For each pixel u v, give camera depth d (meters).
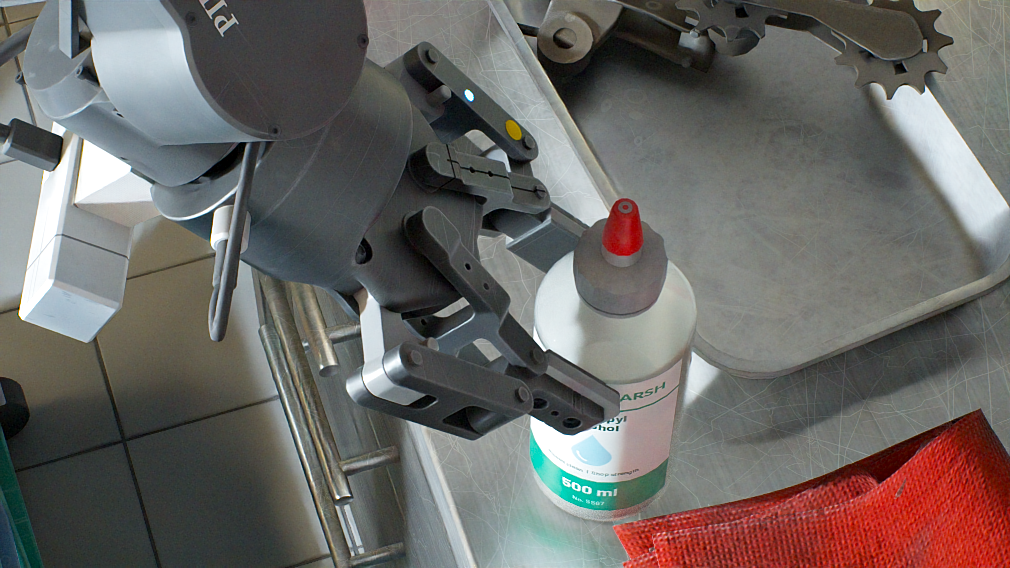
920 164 0.963
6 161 2.080
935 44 0.949
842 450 0.895
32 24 0.745
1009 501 0.850
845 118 0.978
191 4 0.612
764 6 0.951
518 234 0.813
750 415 0.903
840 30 0.947
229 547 1.877
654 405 0.806
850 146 0.970
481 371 0.739
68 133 0.760
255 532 1.884
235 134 0.630
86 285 0.725
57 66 0.680
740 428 0.900
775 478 0.888
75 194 0.739
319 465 1.473
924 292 0.932
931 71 0.947
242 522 1.889
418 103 0.788
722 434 0.898
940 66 0.946
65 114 0.682
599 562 0.869
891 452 0.892
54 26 0.695
